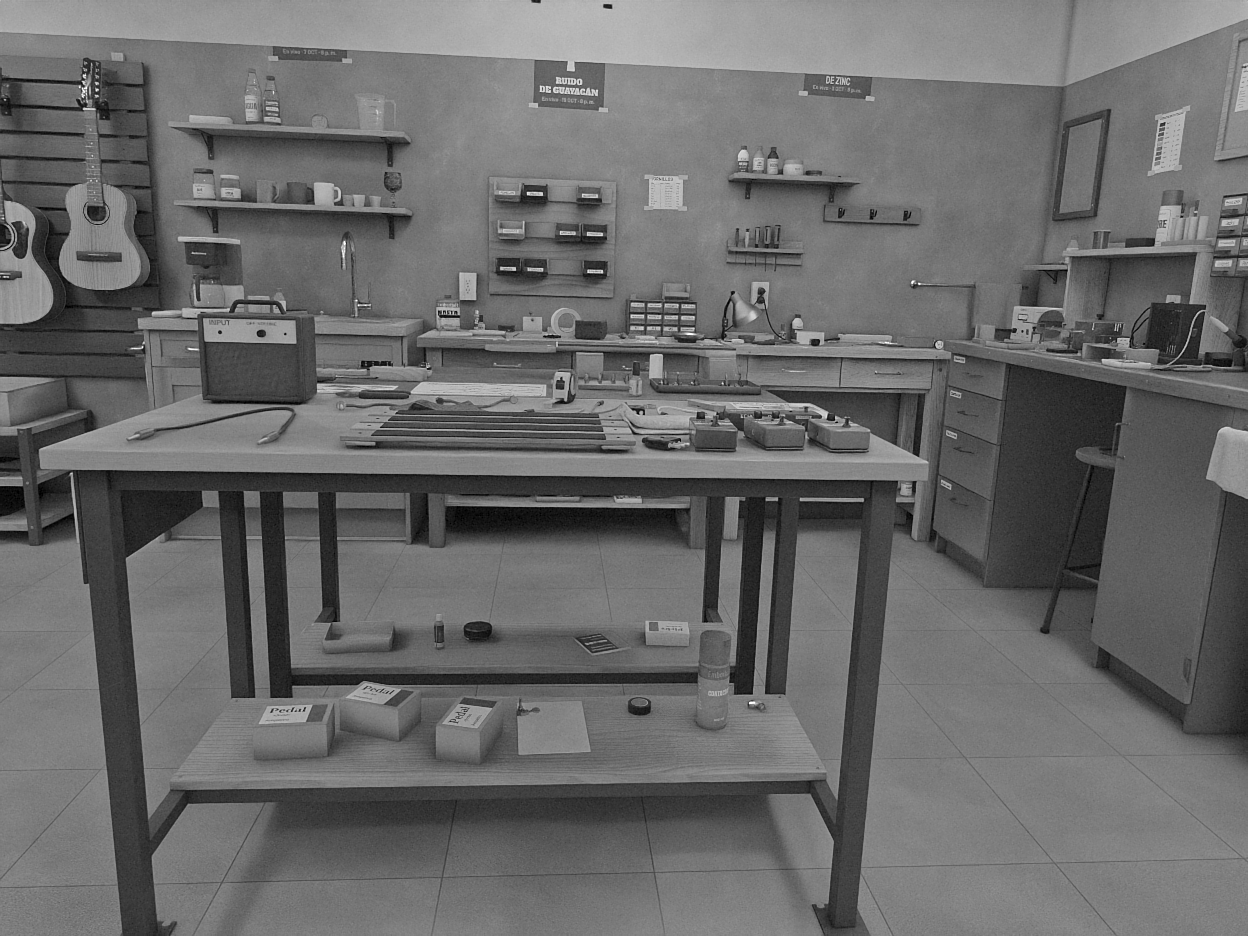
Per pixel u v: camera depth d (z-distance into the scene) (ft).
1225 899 5.575
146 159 12.279
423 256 12.946
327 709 5.846
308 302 12.953
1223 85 10.004
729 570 11.590
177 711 7.497
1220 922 5.369
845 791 5.024
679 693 8.110
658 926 5.188
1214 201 10.116
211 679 8.093
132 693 4.648
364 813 6.175
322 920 5.151
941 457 12.375
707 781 5.666
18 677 8.014
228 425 4.924
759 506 6.838
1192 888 5.669
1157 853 6.012
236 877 5.490
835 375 12.584
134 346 11.578
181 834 5.886
